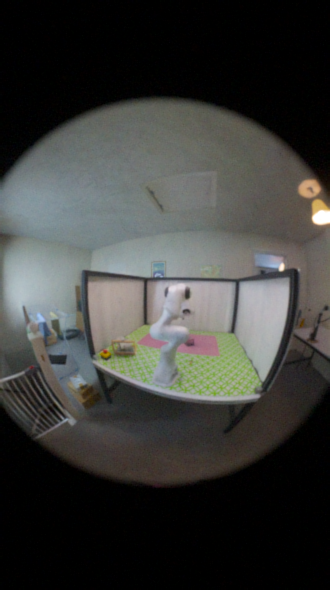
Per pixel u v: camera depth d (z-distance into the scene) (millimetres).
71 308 2608
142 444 383
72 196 812
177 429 563
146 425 613
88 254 3054
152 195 1083
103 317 984
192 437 445
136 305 1565
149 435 493
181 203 1229
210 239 1931
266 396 622
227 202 1025
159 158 538
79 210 1138
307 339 495
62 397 445
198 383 579
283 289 427
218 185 781
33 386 980
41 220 976
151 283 1747
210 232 1917
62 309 2333
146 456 253
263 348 561
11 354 759
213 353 927
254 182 542
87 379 1125
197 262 2061
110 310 1091
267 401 542
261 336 634
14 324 1022
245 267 1721
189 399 471
